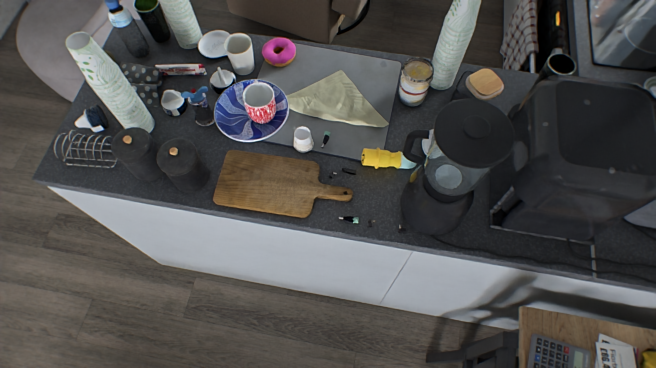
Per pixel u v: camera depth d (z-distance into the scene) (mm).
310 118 1213
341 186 1126
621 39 1326
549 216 936
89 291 1920
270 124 1191
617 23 1354
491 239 1061
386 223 1082
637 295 1080
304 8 2234
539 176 836
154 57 1319
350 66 1292
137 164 1049
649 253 1043
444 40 1099
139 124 1152
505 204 1037
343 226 1079
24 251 2002
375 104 1232
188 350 1811
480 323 1829
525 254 1044
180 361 1793
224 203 1092
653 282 1007
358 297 1797
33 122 2309
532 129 874
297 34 2437
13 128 2294
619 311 1248
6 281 1943
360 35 2551
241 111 1212
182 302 1896
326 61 1301
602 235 1063
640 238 1059
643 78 1268
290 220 1088
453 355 1485
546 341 1098
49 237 2030
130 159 1023
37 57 2020
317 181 1116
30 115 2329
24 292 1921
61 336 1839
